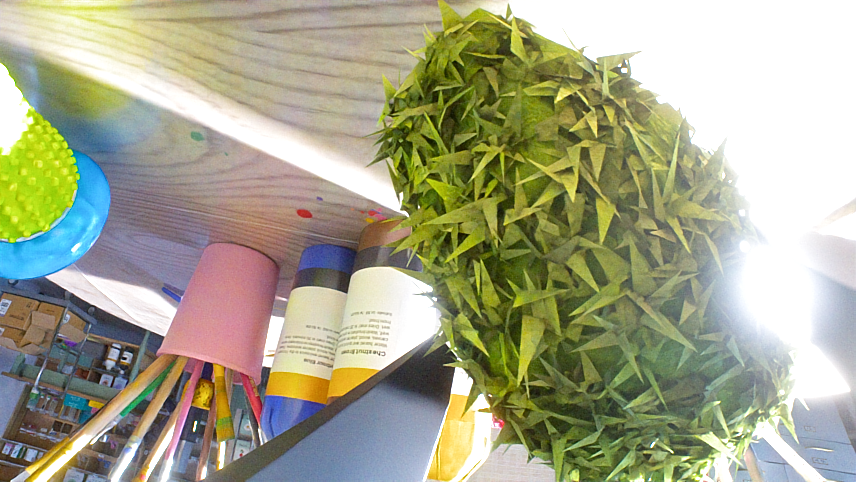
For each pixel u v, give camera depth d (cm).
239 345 29.3
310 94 18.7
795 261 5.0
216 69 18.0
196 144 22.8
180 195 27.7
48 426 497.5
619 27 13.5
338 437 8.6
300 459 7.9
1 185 16.8
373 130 20.2
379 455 9.1
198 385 29.5
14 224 18.4
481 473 133.2
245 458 8.3
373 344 22.5
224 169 24.5
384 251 25.2
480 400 24.8
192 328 28.6
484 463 135.0
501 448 139.4
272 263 34.0
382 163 22.2
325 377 26.0
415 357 10.6
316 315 27.6
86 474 461.0
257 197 26.6
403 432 9.7
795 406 197.8
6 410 500.6
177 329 28.9
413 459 9.7
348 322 24.0
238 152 23.0
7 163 16.5
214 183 25.9
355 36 15.8
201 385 29.6
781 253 5.4
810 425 193.3
